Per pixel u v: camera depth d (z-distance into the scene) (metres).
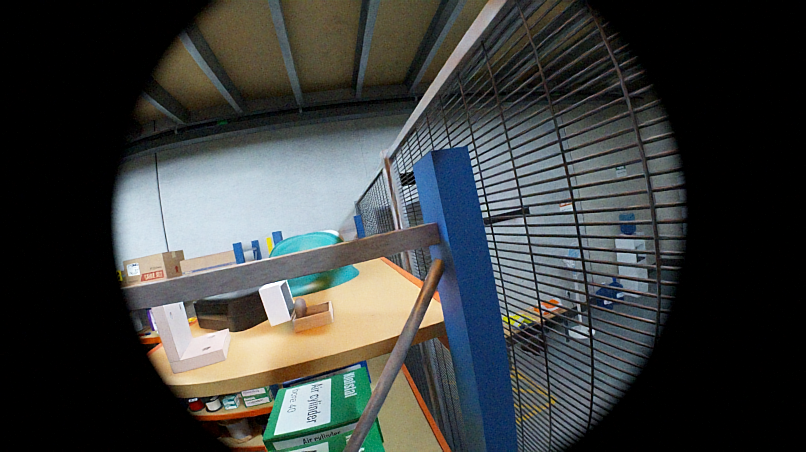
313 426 0.572
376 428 0.541
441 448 0.554
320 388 0.739
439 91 0.447
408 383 0.839
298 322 0.349
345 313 0.392
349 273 0.638
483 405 0.236
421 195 0.283
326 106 2.411
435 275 0.255
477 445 0.259
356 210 2.637
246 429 1.989
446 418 0.887
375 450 0.475
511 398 0.245
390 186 0.918
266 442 0.528
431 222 0.270
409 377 0.874
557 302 2.865
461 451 0.758
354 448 0.226
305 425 0.579
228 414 1.812
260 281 0.214
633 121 0.166
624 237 0.196
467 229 0.240
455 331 0.265
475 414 0.251
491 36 0.306
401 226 0.905
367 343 0.278
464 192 0.242
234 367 0.263
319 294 0.547
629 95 0.166
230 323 0.385
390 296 0.434
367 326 0.326
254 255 2.365
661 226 3.916
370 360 1.040
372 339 0.285
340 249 0.232
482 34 0.300
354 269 0.673
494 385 0.240
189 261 1.979
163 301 0.192
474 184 0.245
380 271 0.663
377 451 0.471
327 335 0.319
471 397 0.254
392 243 0.244
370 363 1.016
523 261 0.335
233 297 0.406
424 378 1.099
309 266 0.225
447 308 0.275
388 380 0.238
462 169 0.242
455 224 0.238
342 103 2.452
